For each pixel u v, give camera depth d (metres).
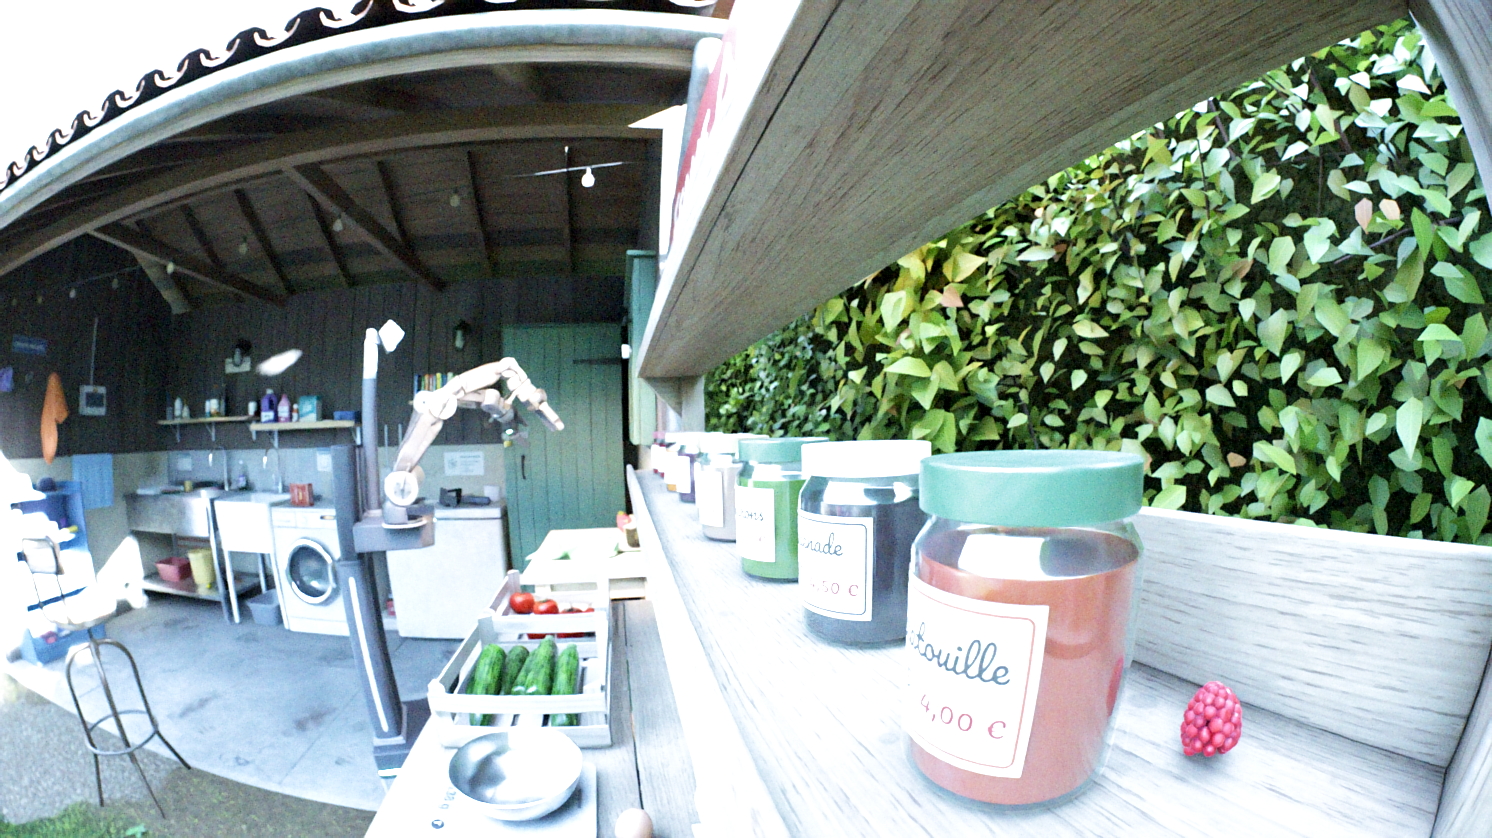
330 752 1.321
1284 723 0.094
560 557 1.719
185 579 2.163
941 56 0.142
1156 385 0.587
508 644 0.890
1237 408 0.444
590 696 0.631
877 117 0.186
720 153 0.233
